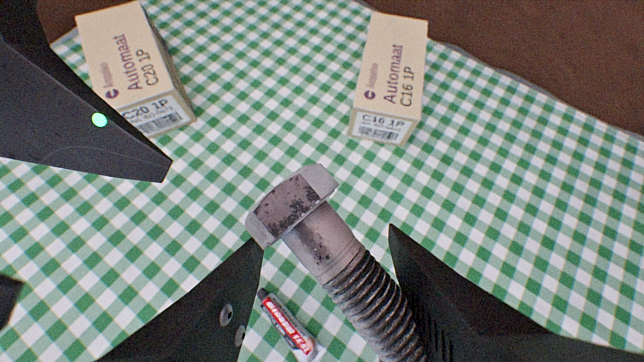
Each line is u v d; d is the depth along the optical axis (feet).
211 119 1.506
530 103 1.649
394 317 0.292
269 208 0.280
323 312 1.125
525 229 1.313
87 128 0.283
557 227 1.324
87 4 1.734
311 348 1.027
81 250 1.190
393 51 1.404
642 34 1.255
